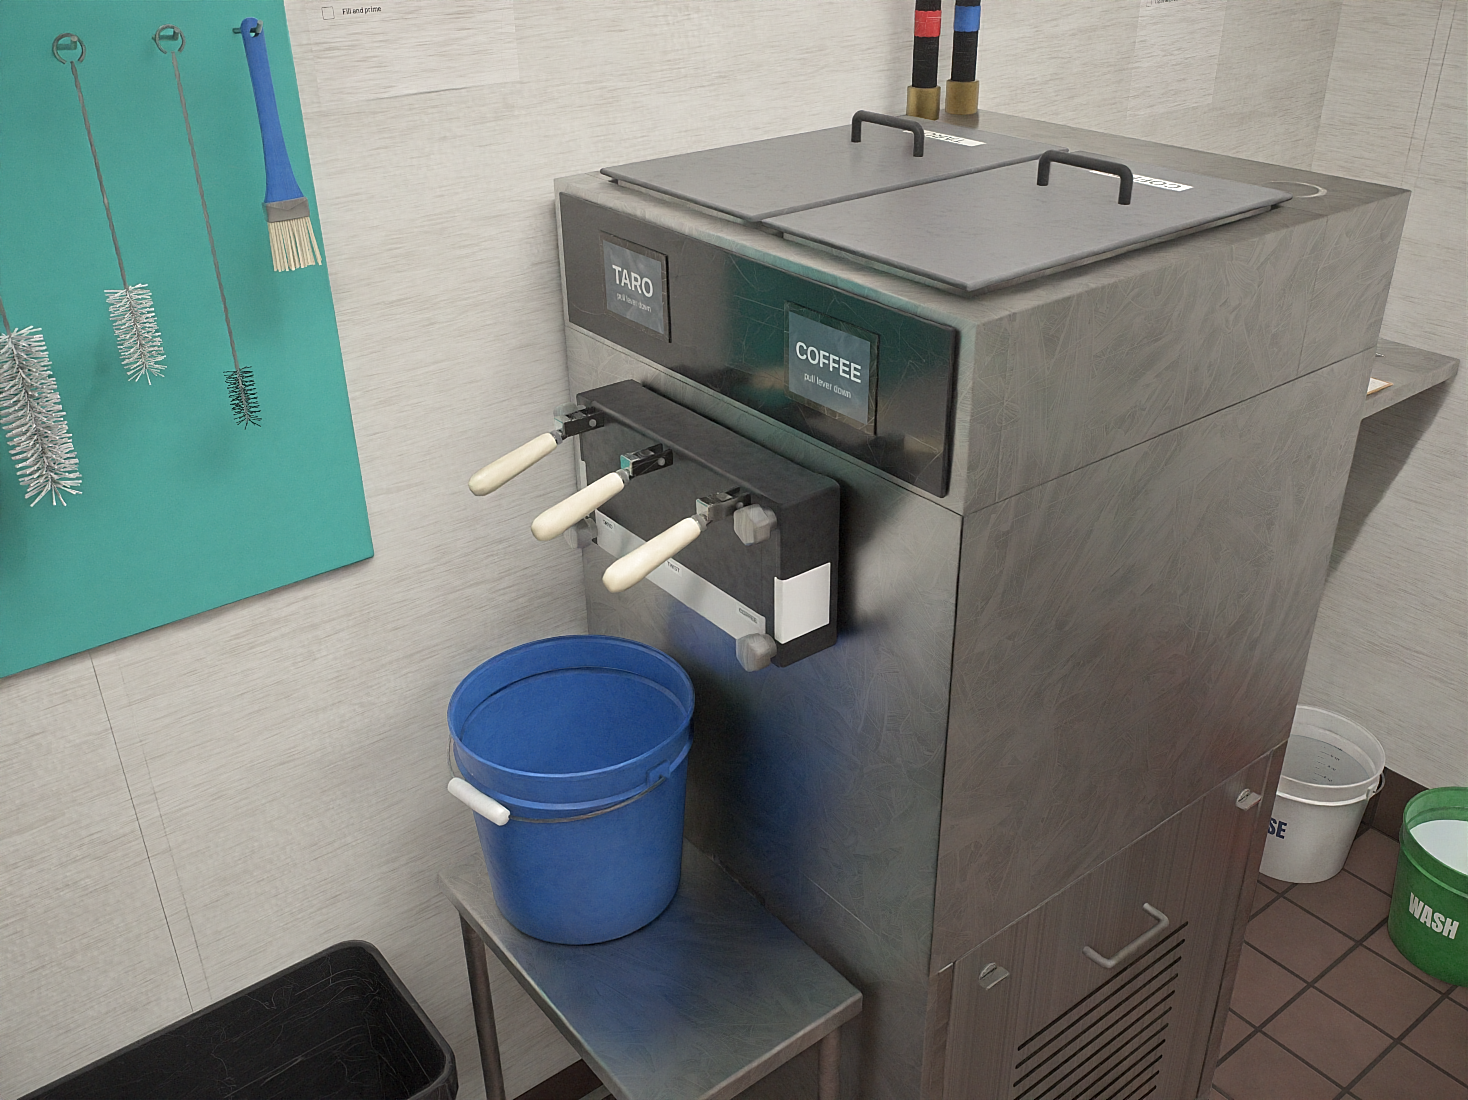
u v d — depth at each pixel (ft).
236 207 4.115
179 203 4.008
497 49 4.488
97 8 3.689
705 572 4.233
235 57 3.955
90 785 4.559
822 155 4.804
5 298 3.812
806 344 3.830
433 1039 4.990
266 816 5.045
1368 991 7.700
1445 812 8.065
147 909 4.875
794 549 3.884
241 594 4.602
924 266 3.589
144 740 4.621
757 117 5.264
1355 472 8.272
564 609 5.580
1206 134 7.140
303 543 4.676
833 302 3.692
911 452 3.624
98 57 3.734
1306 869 8.408
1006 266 3.581
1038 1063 5.149
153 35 3.789
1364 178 7.676
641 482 4.381
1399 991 7.698
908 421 3.596
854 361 3.685
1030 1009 4.932
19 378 3.912
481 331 4.850
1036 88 6.192
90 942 4.781
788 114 5.353
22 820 4.456
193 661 4.626
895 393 3.603
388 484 4.844
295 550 4.667
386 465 4.810
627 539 4.574
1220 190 4.283
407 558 5.010
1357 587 8.502
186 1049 5.103
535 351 5.024
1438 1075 7.184
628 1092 4.305
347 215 4.381
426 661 5.239
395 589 5.028
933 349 3.436
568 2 4.588
